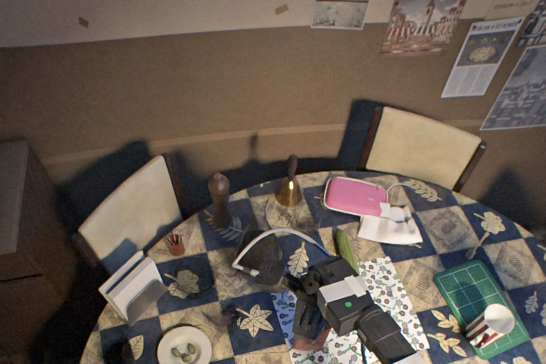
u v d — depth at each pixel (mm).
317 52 1009
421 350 950
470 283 1017
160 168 933
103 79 978
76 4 817
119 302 846
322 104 1177
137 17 858
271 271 642
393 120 1030
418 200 1108
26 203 1054
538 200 1832
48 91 979
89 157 1210
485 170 1575
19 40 861
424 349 951
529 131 1390
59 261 1255
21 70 919
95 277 1615
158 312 957
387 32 980
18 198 1011
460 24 989
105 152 1206
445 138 1022
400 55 1047
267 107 1159
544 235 2031
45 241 1160
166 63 971
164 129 1170
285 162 1398
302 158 1391
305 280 604
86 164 1234
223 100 1110
